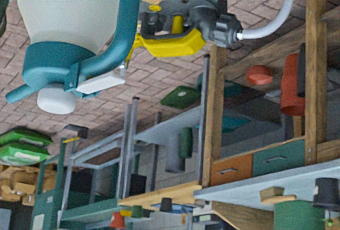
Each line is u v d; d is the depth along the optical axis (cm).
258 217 313.3
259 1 272.4
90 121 491.2
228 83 376.5
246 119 345.0
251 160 267.0
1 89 429.5
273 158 246.7
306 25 251.8
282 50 279.9
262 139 381.6
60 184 537.0
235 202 302.2
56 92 62.4
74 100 63.9
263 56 288.6
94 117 478.3
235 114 337.7
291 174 232.3
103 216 469.9
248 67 303.6
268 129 360.7
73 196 540.7
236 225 304.8
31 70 61.9
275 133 370.6
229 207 305.2
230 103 415.6
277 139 367.4
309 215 276.8
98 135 532.5
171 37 156.1
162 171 500.8
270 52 283.3
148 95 414.3
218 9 157.9
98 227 531.8
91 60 59.4
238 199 292.6
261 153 261.3
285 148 246.9
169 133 389.0
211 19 153.7
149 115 459.8
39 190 588.0
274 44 274.3
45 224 536.6
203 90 329.2
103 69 58.5
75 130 514.1
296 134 338.8
